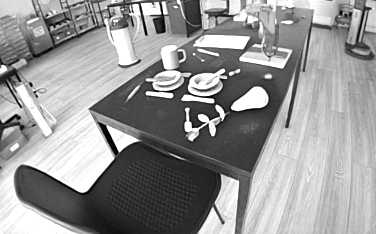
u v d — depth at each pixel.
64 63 3.660
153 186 0.793
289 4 1.648
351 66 2.351
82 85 2.707
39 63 4.051
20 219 1.159
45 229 1.107
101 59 3.448
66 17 5.263
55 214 0.312
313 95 1.932
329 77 2.175
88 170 1.491
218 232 1.052
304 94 1.960
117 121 0.696
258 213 1.108
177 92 0.798
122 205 0.736
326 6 3.348
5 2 3.696
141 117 0.697
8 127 1.973
